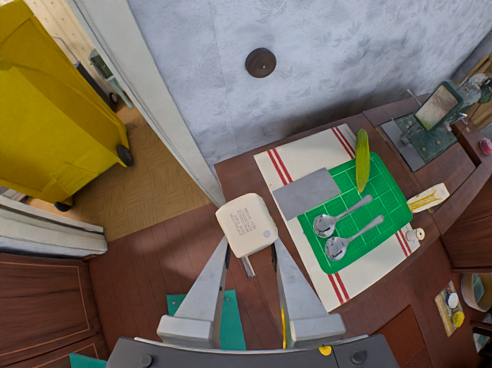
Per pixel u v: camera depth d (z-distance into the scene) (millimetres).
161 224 1135
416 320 799
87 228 949
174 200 1203
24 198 1211
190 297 91
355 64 474
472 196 386
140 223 1137
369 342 58
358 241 361
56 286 638
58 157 804
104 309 877
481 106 624
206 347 68
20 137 547
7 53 288
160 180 1267
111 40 198
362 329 830
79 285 802
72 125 730
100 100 1104
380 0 283
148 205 1190
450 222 361
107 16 165
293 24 309
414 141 469
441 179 415
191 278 998
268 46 342
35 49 456
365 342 59
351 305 308
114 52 216
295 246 366
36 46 463
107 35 188
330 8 290
